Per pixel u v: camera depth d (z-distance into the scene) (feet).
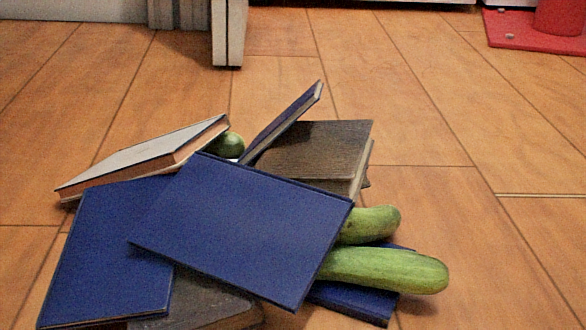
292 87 3.801
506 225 2.526
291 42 4.626
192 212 1.957
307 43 4.621
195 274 1.870
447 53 4.555
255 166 2.172
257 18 5.184
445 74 4.140
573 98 3.847
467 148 3.149
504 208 2.644
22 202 2.519
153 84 3.743
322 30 4.949
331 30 4.961
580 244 2.428
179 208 1.976
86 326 1.807
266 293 1.720
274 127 2.318
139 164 2.233
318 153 2.225
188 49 4.370
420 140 3.208
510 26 5.152
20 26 4.682
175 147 2.201
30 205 2.502
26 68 3.890
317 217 1.876
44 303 1.874
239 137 2.569
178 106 3.463
